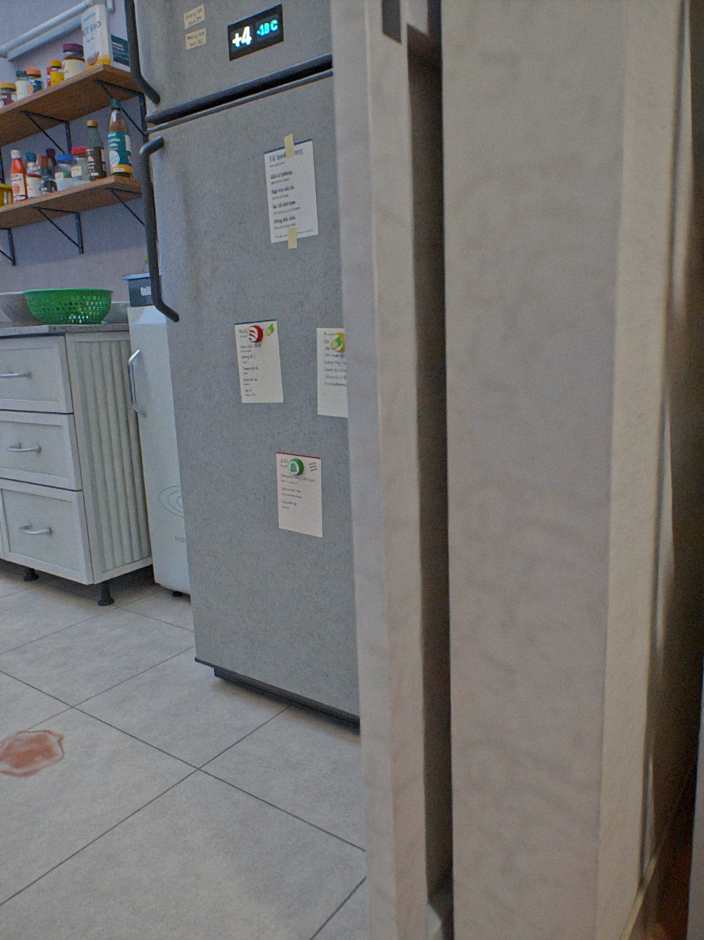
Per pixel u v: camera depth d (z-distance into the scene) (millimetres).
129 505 2048
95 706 1474
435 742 791
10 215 2601
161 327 1851
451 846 850
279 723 1381
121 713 1441
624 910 763
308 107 1095
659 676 817
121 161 2177
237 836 1071
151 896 962
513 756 679
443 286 719
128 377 1907
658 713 831
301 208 1137
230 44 1162
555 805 661
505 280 596
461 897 750
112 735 1362
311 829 1080
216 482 1383
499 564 649
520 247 583
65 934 905
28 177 2439
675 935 868
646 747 788
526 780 675
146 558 2106
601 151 533
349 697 1275
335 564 1236
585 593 605
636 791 763
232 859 1024
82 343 1880
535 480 613
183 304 1346
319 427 1200
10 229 2885
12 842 1078
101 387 1937
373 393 593
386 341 592
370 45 540
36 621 1944
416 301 678
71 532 1960
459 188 606
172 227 1325
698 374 863
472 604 675
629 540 644
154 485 1993
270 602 1354
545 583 625
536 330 588
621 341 568
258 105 1152
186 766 1253
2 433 2089
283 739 1325
